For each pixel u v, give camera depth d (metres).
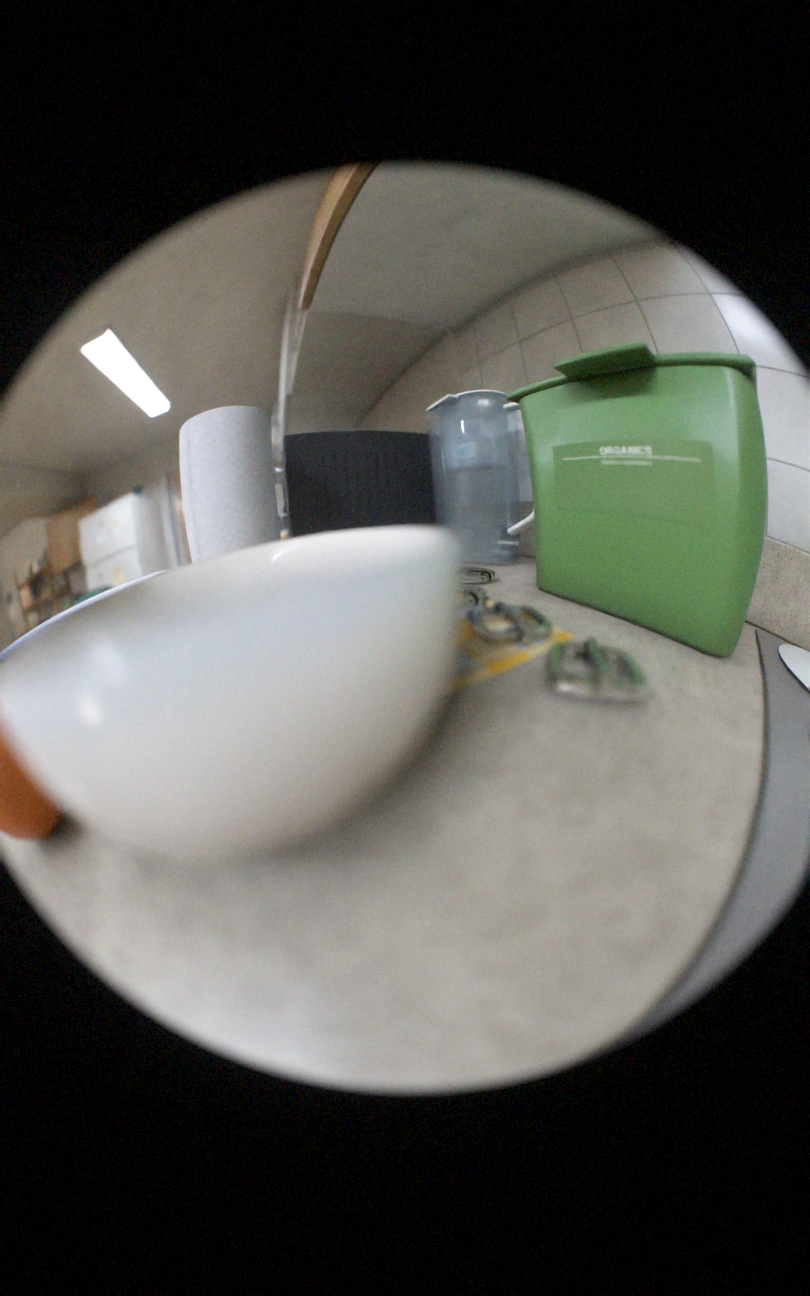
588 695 0.087
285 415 0.713
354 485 0.405
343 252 0.093
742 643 0.099
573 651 0.116
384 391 0.662
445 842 0.051
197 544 0.230
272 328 0.776
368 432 0.378
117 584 1.456
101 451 1.007
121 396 0.601
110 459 1.249
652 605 0.130
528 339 0.227
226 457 0.204
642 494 0.112
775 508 0.067
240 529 0.242
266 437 0.239
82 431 0.564
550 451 0.160
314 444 0.351
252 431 0.215
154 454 1.637
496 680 0.111
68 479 0.869
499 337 0.264
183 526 2.378
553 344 0.202
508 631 0.133
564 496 0.167
